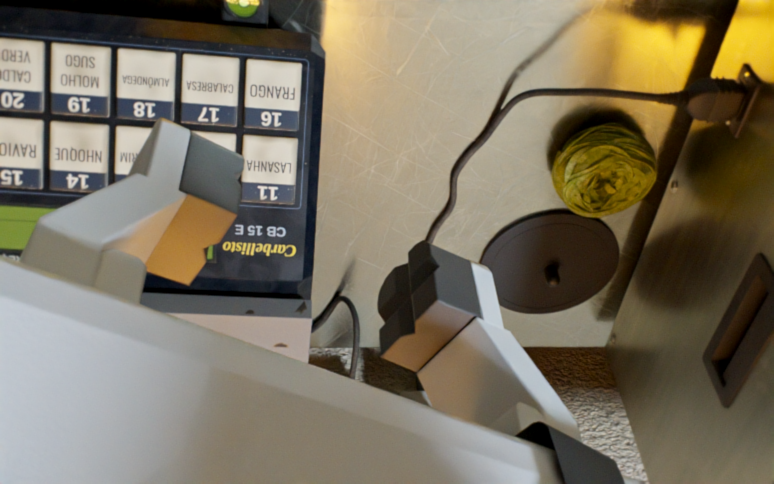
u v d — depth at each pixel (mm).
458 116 713
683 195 724
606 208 746
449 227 805
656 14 655
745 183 619
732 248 638
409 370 1042
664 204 764
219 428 80
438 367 142
